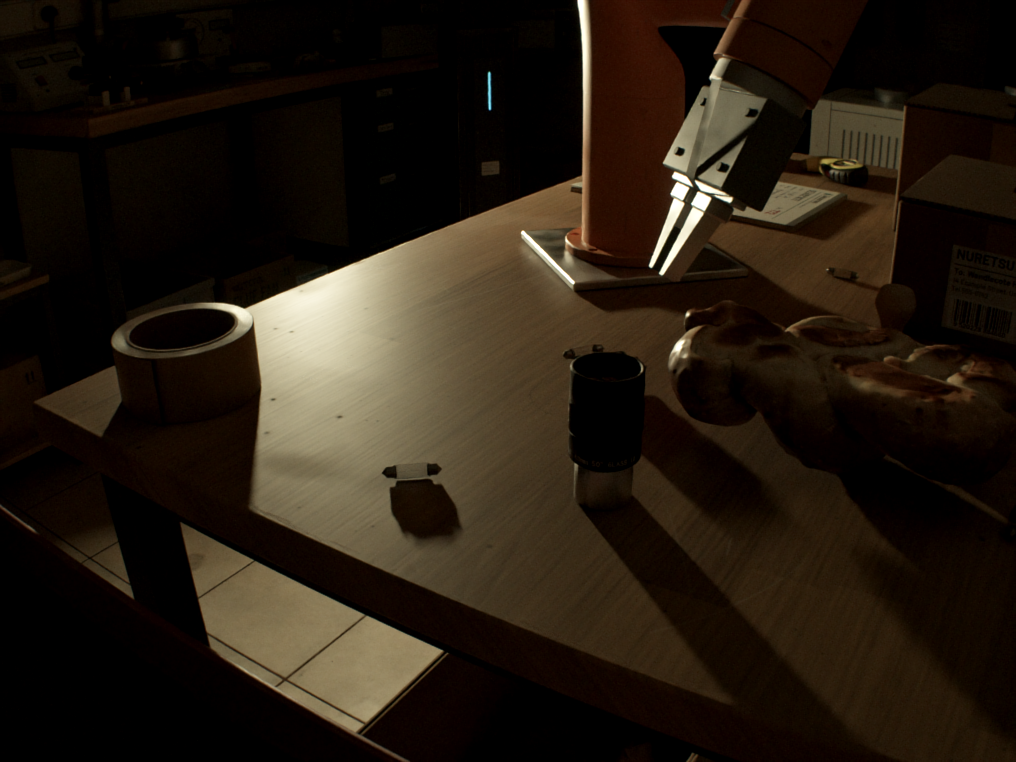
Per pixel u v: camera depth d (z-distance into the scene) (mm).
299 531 470
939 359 505
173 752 345
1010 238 632
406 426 577
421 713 932
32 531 438
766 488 505
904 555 440
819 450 487
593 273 821
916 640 379
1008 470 511
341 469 528
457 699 996
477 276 844
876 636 384
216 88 2053
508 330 722
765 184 544
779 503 490
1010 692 341
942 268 675
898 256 695
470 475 523
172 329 640
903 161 965
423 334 716
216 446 552
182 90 2080
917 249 683
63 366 2028
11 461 1947
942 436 436
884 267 877
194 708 370
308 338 711
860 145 2179
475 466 532
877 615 398
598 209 844
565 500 498
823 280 836
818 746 331
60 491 2011
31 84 1922
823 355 511
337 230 2724
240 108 2132
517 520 480
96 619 421
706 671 371
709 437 560
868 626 391
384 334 717
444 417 588
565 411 595
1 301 1844
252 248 2562
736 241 950
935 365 499
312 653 1542
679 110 809
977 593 406
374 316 753
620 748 1083
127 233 2550
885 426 454
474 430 572
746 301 782
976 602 400
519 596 422
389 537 466
